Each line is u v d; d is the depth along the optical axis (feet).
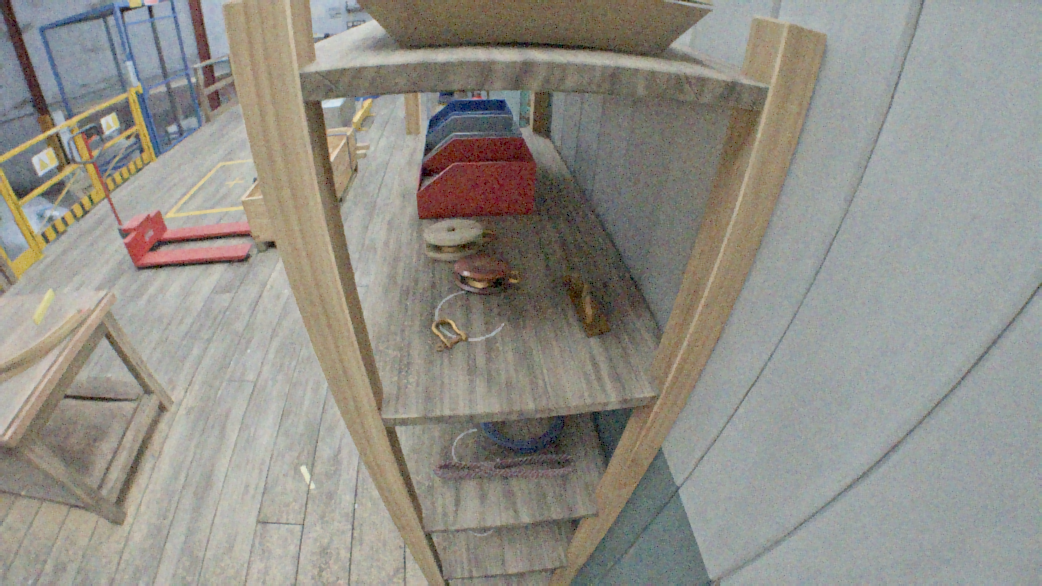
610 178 2.452
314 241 0.984
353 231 10.752
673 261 1.759
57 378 3.551
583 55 0.880
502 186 2.527
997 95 0.425
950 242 0.559
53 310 4.232
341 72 0.760
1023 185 0.407
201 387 6.491
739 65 1.156
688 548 1.564
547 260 2.284
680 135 1.601
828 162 0.865
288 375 6.918
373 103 21.356
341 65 0.755
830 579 0.791
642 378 1.653
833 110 0.819
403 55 0.820
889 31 0.611
